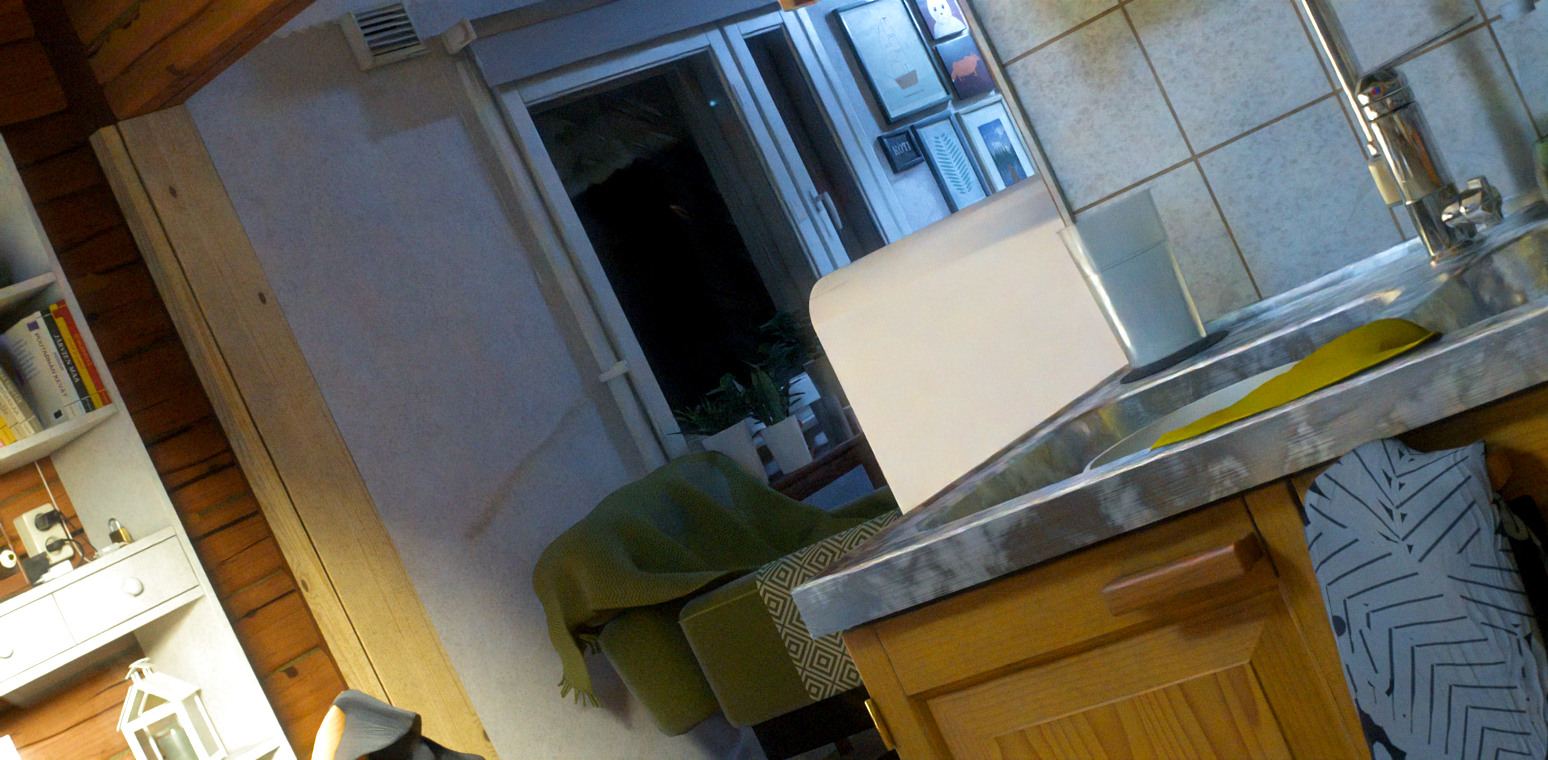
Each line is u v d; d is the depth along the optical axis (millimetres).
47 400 4197
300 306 4890
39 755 4202
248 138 4934
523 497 5193
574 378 5446
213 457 4765
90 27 4649
